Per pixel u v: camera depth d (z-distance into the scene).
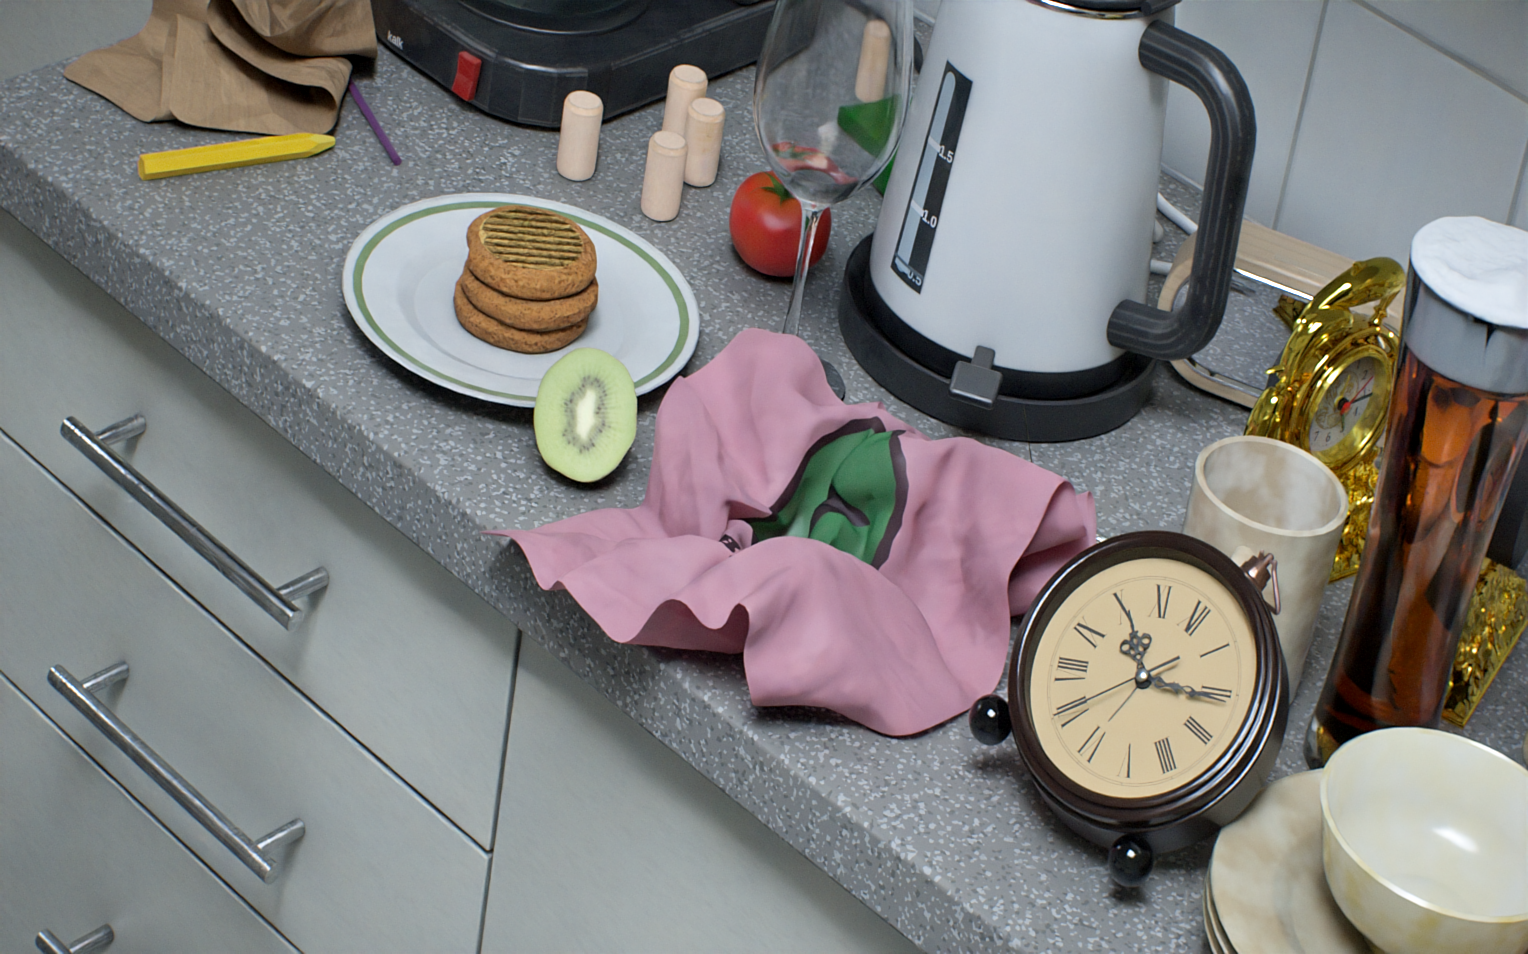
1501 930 1.514
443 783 1.878
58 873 2.178
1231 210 1.828
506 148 2.052
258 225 1.938
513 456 1.806
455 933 1.907
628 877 1.793
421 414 1.821
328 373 1.836
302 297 1.889
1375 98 2.052
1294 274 1.925
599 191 2.031
